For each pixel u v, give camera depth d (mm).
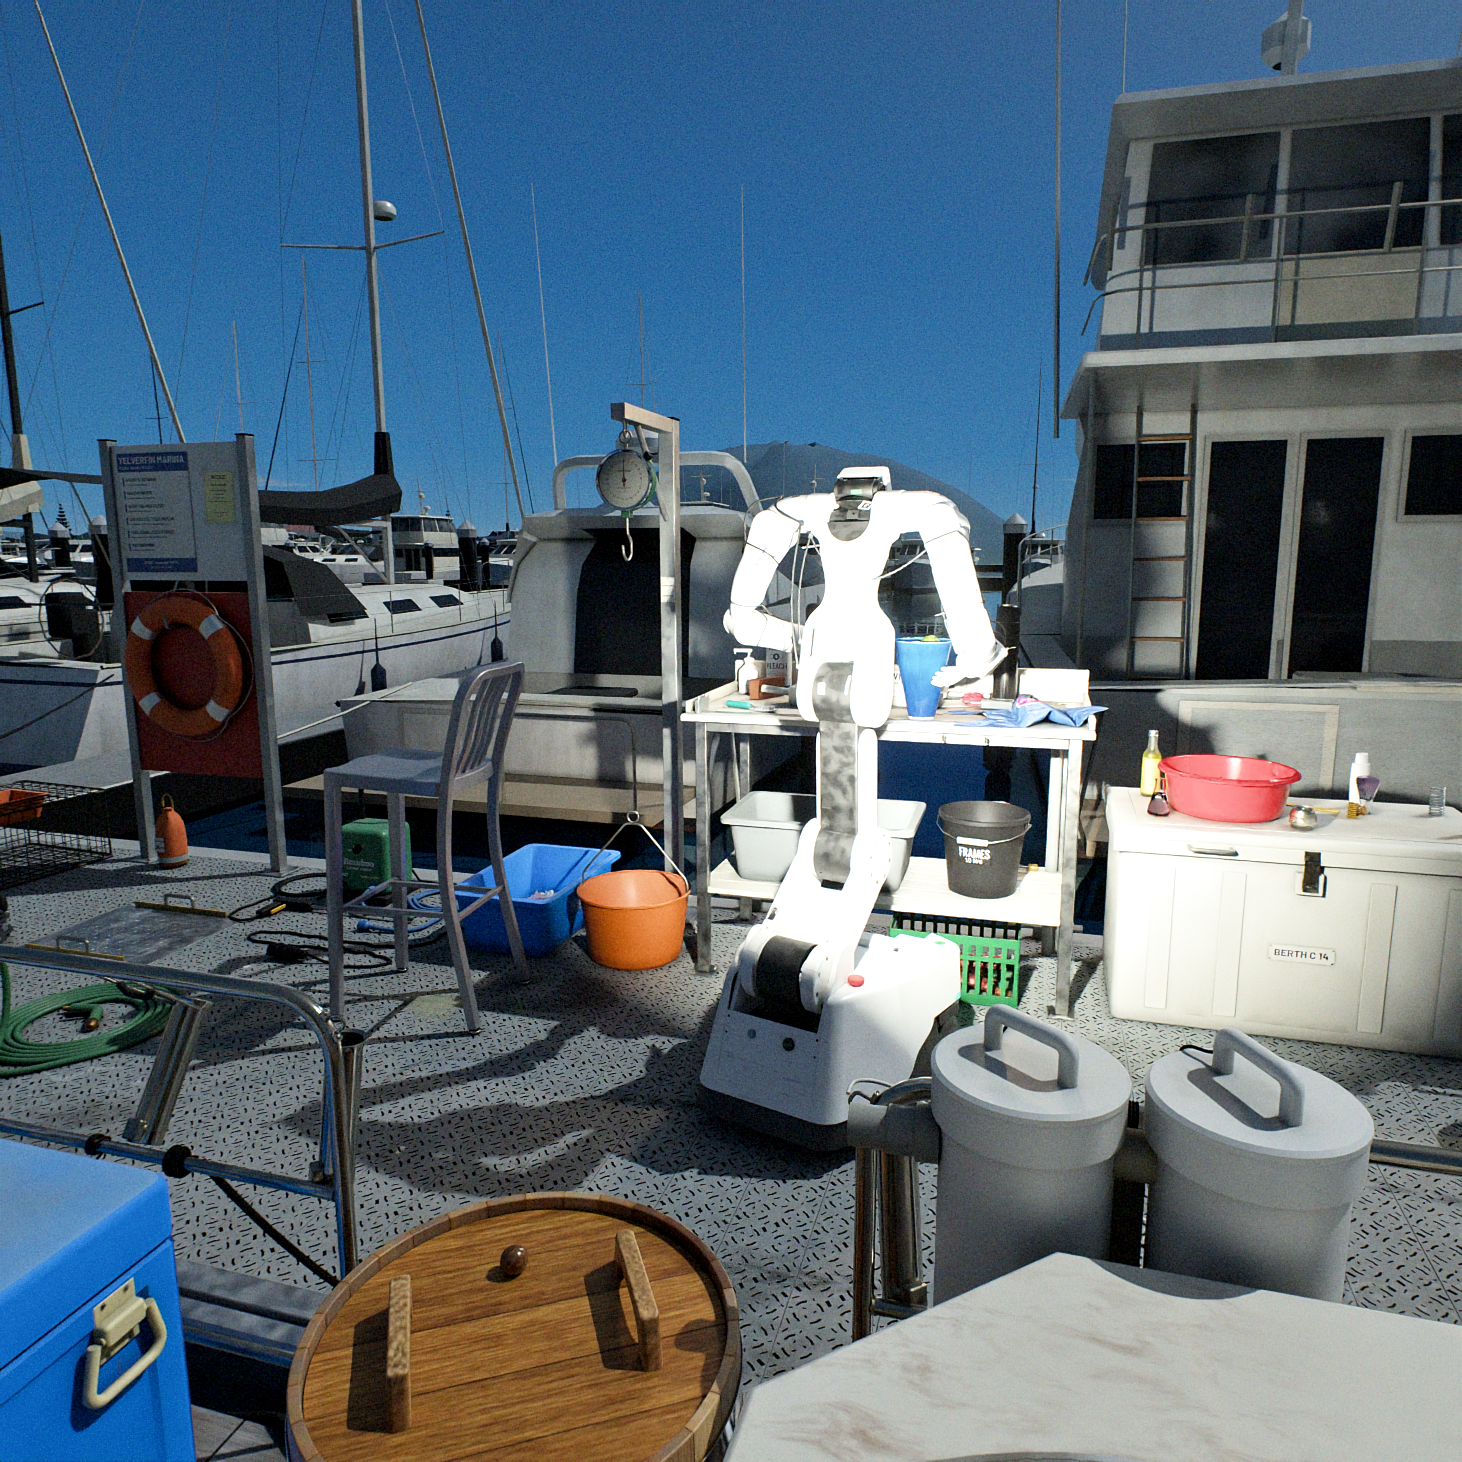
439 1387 962
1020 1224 930
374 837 4011
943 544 2336
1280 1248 867
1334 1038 2880
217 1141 2423
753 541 2617
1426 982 2789
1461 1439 702
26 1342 1152
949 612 2336
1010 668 3352
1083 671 3412
